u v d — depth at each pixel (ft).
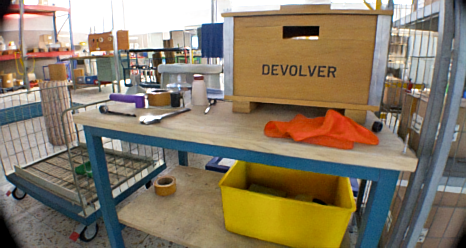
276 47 2.091
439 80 1.432
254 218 2.401
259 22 2.082
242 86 2.299
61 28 24.926
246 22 2.121
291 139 1.596
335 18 1.862
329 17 1.876
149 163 4.357
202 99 2.687
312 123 1.771
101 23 32.246
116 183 3.701
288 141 1.557
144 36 35.766
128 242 3.139
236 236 2.530
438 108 1.478
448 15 1.299
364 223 1.602
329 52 1.951
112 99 2.636
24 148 6.238
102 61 16.557
